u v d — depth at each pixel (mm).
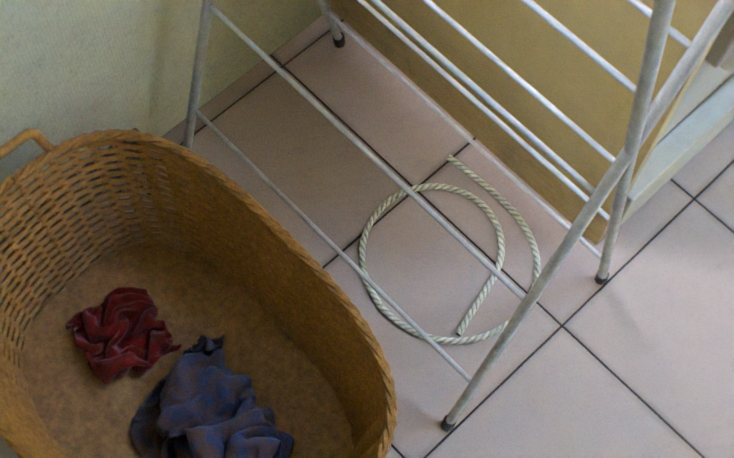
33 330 1528
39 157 1346
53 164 1371
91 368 1486
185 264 1574
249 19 1613
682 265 1602
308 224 1481
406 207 1631
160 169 1417
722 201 1647
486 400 1511
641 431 1497
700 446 1491
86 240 1597
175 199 1471
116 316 1522
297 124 1685
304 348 1510
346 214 1624
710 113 1578
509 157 1638
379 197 1637
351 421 1474
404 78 1724
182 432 1381
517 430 1494
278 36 1715
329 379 1498
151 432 1455
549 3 1304
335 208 1627
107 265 1571
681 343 1552
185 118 1684
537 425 1498
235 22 1591
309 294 1362
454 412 1445
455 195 1641
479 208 1633
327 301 1330
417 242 1607
